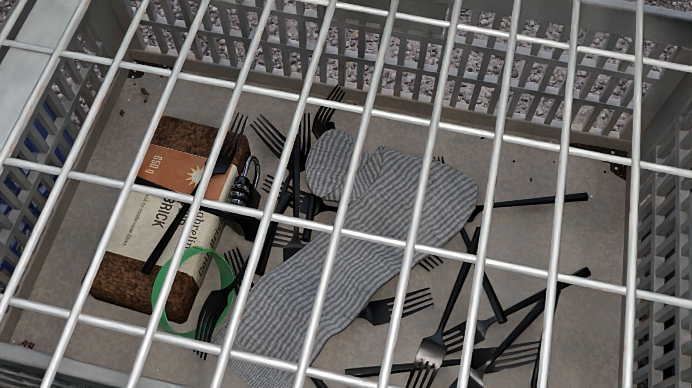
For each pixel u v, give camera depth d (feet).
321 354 2.134
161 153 2.290
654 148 2.199
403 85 4.032
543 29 2.029
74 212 2.351
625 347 0.706
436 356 2.049
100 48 2.364
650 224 2.137
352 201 2.271
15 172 2.007
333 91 2.482
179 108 2.549
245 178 2.263
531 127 2.468
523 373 2.110
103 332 2.160
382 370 0.693
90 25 2.295
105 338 2.151
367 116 0.832
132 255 2.122
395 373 2.108
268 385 2.075
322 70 2.453
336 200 2.276
